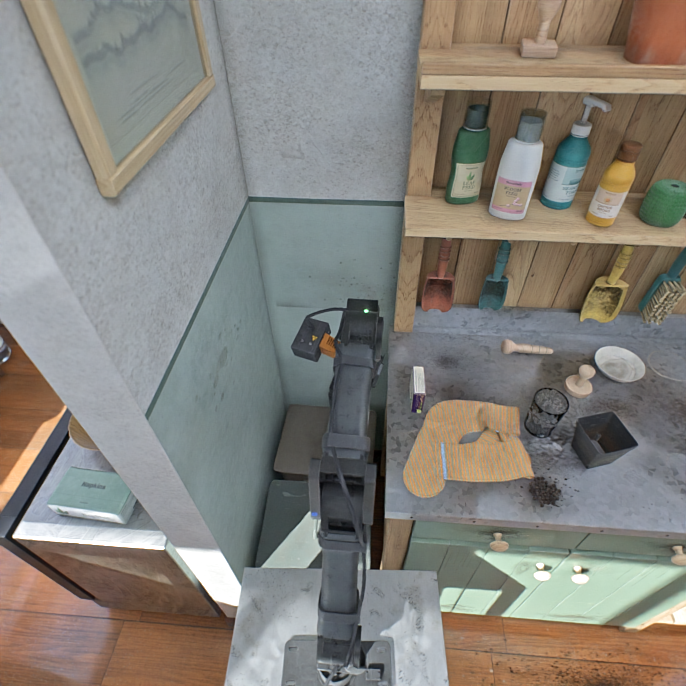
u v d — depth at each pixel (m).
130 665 1.416
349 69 0.872
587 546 0.979
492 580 1.179
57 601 1.543
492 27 0.781
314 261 1.203
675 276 1.050
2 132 0.377
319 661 0.690
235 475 1.095
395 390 1.114
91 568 1.195
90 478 1.102
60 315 0.496
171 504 0.839
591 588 1.167
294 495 1.382
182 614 1.514
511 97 0.857
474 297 1.209
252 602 0.853
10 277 0.461
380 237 1.134
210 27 0.803
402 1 0.790
